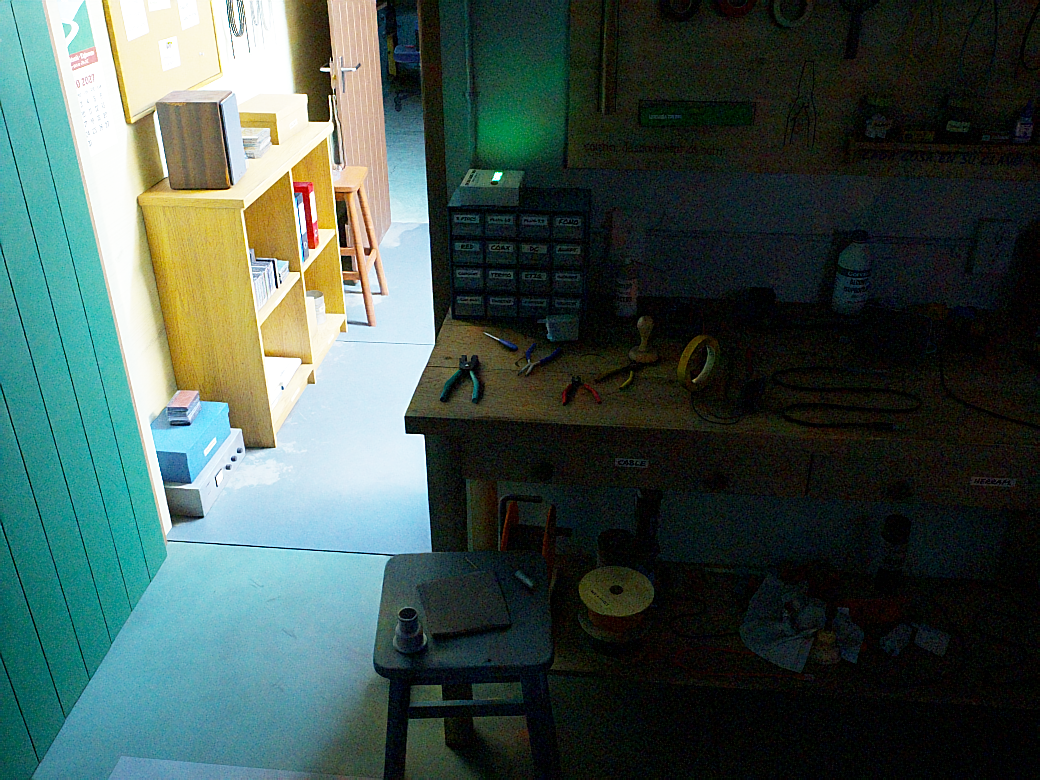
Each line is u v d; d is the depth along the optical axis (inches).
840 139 79.81
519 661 61.57
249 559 110.96
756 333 81.41
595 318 84.20
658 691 93.06
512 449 71.61
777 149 80.73
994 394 71.95
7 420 78.80
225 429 125.45
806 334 81.21
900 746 87.09
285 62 164.52
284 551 112.24
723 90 78.91
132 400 103.61
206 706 91.57
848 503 98.13
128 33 111.13
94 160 106.32
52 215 84.56
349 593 105.74
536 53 80.17
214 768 85.24
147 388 121.00
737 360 77.03
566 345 79.54
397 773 65.84
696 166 82.12
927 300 86.93
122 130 111.98
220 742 87.80
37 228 82.30
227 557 111.29
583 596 84.74
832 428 67.72
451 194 86.78
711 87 78.89
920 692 82.40
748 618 90.23
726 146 81.05
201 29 130.22
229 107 115.88
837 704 91.50
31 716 83.49
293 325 143.74
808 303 86.90
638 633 84.49
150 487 105.59
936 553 99.95
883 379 74.12
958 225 83.39
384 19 316.83
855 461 69.08
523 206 79.33
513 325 82.99
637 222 84.63
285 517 118.07
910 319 74.72
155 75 118.09
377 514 118.56
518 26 79.29
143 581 104.52
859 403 70.83
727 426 68.02
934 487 69.44
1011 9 73.81
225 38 139.47
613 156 82.44
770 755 86.31
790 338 80.58
